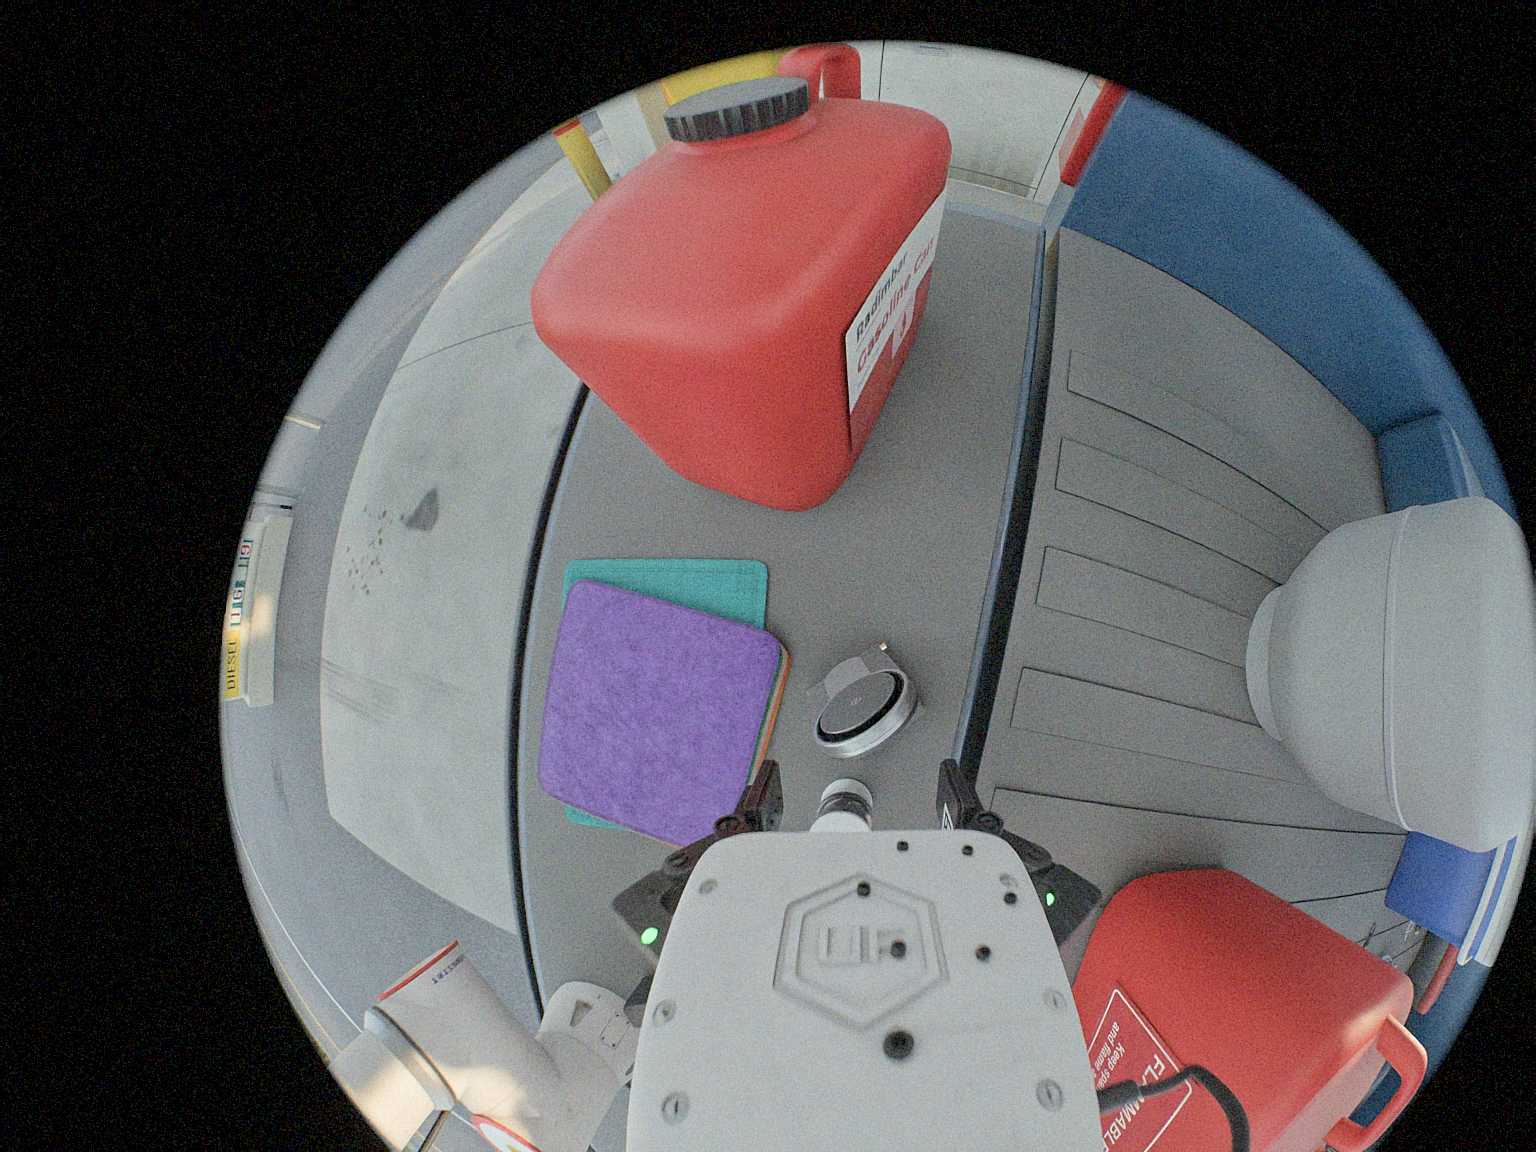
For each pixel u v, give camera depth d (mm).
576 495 321
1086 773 379
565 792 338
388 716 1103
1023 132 579
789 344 144
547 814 349
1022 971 77
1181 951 272
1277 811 402
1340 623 222
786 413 190
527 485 1070
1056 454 346
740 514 333
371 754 1108
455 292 864
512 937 1227
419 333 872
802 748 357
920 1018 67
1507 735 71
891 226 135
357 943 1181
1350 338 227
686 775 343
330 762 1083
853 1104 52
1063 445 342
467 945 1220
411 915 1191
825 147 94
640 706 335
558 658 326
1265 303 281
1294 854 409
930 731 362
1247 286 273
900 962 80
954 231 308
